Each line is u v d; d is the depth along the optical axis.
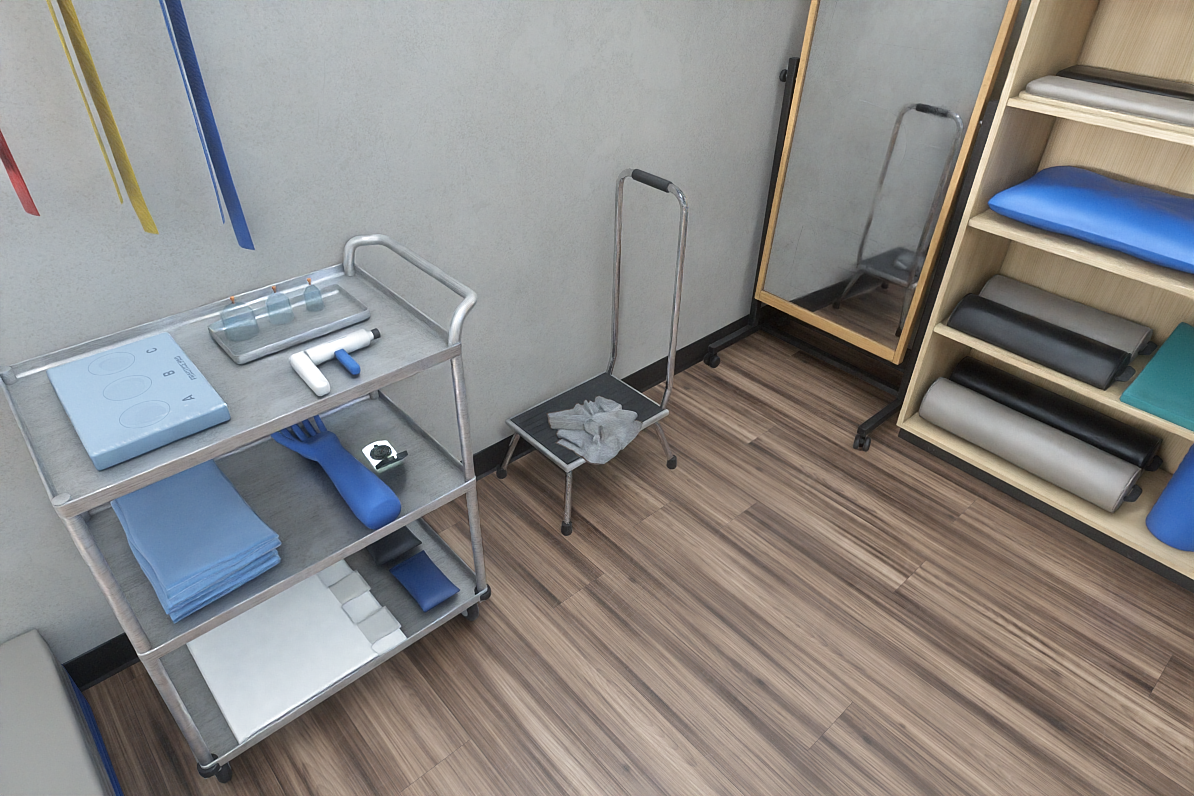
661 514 2.238
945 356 2.461
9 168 1.170
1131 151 2.053
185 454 1.127
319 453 1.604
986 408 2.311
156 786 1.570
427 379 2.035
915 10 2.071
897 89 2.181
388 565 1.887
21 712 1.431
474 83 1.728
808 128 2.436
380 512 1.474
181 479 1.522
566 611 1.947
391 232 1.758
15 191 1.247
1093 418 2.274
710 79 2.253
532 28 1.766
